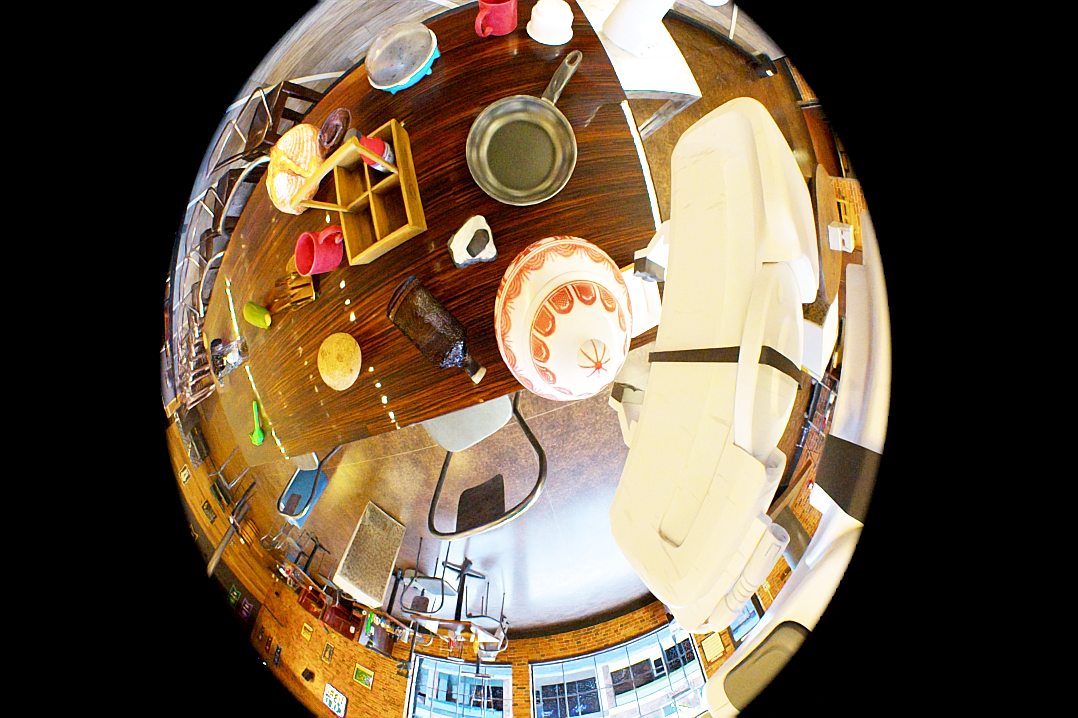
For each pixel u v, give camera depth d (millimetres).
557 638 3138
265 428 553
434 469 1733
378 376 497
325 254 342
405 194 322
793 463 2410
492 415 857
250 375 475
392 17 416
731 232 60
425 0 401
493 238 420
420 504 1877
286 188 255
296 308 409
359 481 1804
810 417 1856
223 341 411
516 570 2294
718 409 64
